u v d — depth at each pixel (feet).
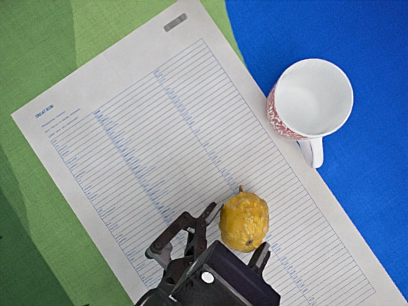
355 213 1.423
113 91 1.456
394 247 1.416
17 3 1.477
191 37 1.458
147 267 1.430
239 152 1.439
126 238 1.435
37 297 1.435
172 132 1.446
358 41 1.446
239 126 1.442
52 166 1.451
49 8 1.474
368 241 1.418
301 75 1.323
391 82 1.438
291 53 1.449
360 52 1.444
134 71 1.458
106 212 1.440
